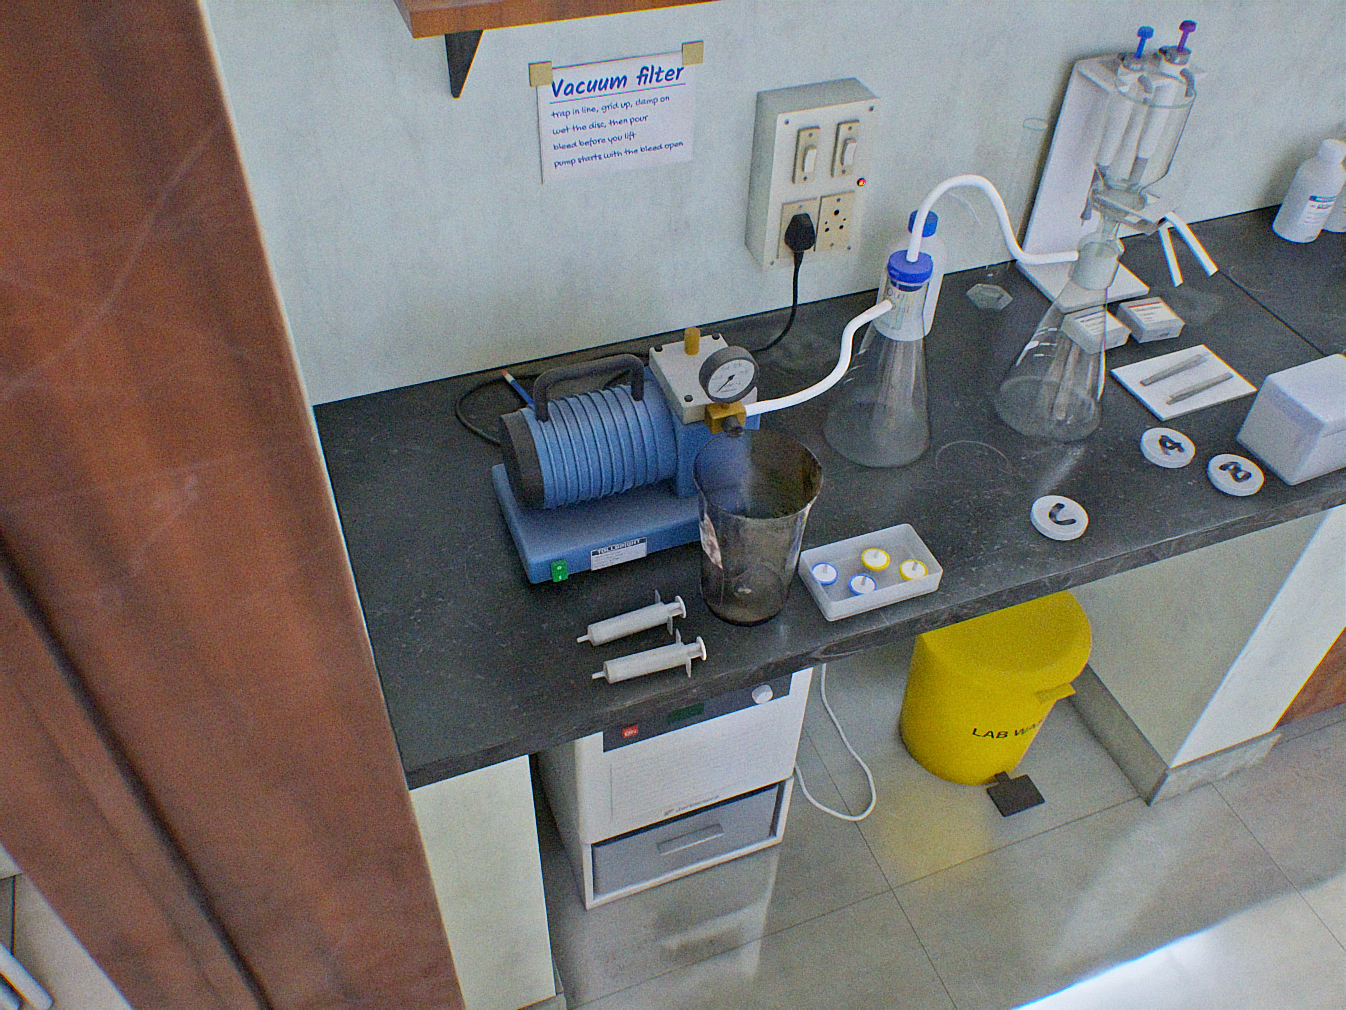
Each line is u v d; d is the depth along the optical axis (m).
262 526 0.392
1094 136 1.488
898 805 1.882
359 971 0.636
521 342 1.412
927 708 1.826
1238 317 1.546
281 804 0.504
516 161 1.242
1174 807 1.895
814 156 1.289
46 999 1.584
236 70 1.073
